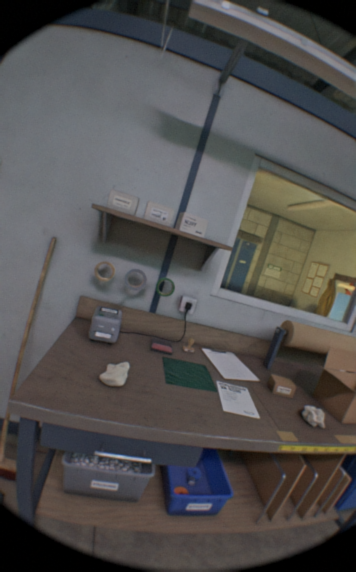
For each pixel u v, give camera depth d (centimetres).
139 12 370.2
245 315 156.0
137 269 129.4
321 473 122.1
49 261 130.8
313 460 130.4
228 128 133.6
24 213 124.2
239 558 106.3
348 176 150.8
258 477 139.3
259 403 105.0
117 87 120.3
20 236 125.9
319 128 142.0
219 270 149.8
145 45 118.1
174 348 135.0
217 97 129.0
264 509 113.0
